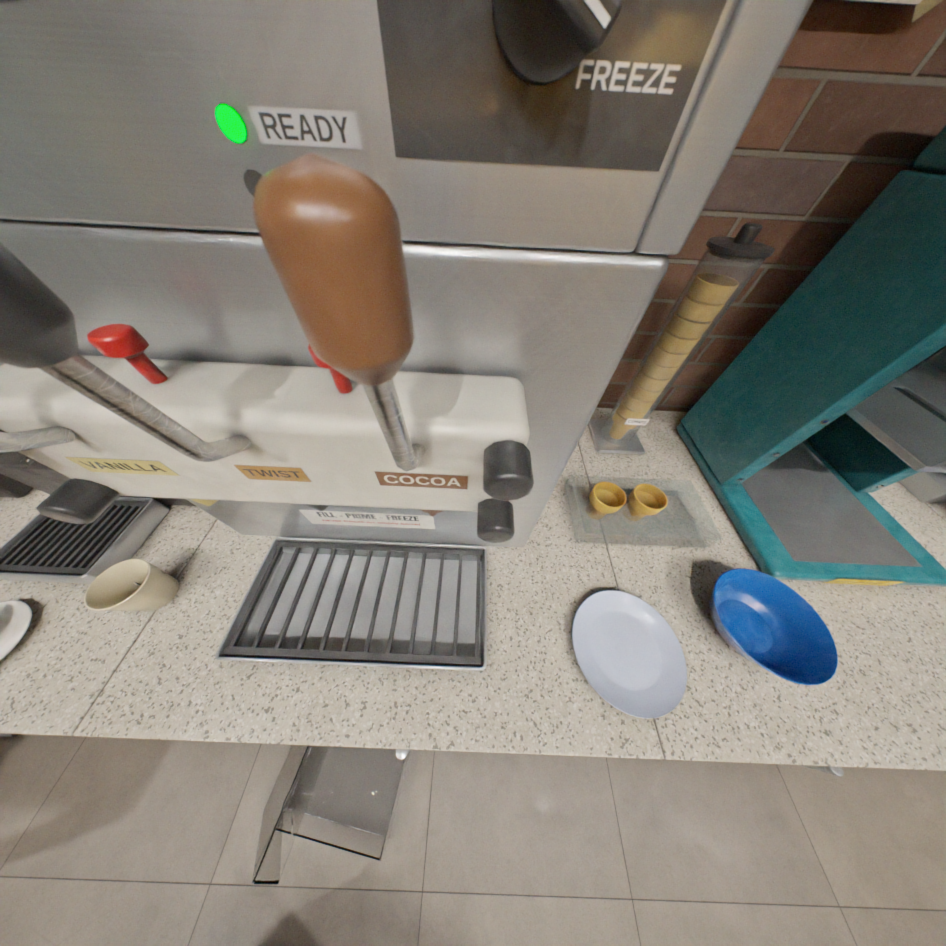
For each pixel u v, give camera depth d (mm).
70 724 378
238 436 183
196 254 163
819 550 543
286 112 120
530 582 516
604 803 930
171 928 762
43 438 174
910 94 395
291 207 55
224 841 855
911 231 372
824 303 462
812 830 910
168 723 382
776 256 549
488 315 185
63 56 111
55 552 484
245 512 439
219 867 826
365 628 455
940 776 997
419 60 109
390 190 139
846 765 380
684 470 697
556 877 836
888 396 470
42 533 505
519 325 190
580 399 239
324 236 58
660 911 806
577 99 115
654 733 393
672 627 477
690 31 102
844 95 397
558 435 275
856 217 500
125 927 761
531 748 380
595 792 944
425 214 146
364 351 79
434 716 396
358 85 114
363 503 256
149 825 869
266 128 124
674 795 947
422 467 208
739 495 620
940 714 418
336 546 504
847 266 435
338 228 58
